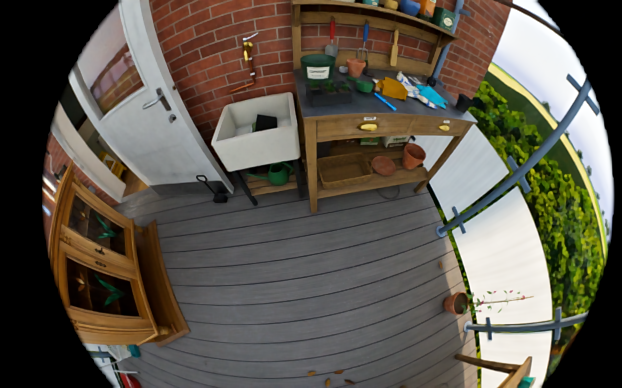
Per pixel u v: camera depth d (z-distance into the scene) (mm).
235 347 783
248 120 1027
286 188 1235
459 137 849
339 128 669
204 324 827
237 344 798
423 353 791
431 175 1211
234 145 752
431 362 738
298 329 907
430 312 957
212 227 1211
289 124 1069
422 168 1304
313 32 663
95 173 728
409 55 834
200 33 458
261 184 1243
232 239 1180
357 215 1332
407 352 811
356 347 853
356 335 898
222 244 1153
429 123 717
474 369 599
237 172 962
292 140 828
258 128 936
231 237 1187
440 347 797
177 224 1187
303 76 716
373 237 1249
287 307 979
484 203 793
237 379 640
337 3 426
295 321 934
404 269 1131
